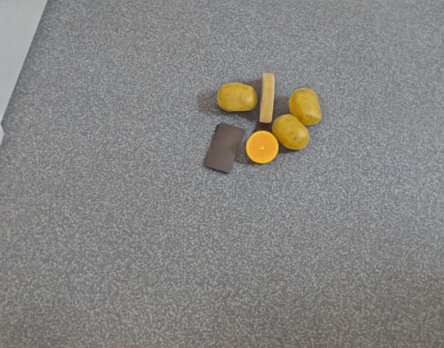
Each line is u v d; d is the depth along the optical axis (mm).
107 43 1832
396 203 1619
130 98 1743
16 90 1742
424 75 1818
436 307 1492
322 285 1508
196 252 1536
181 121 1714
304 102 1680
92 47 1823
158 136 1689
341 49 1852
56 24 1858
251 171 1648
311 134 1709
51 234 1545
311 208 1604
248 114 1732
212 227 1569
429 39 1883
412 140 1711
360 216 1598
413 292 1508
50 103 1726
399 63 1835
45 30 1846
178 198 1603
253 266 1524
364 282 1515
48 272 1499
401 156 1686
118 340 1429
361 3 1941
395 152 1691
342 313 1477
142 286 1491
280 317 1467
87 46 1824
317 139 1702
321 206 1607
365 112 1749
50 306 1460
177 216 1580
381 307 1487
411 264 1541
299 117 1680
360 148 1693
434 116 1751
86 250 1528
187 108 1734
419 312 1485
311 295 1495
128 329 1442
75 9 1888
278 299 1488
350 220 1592
